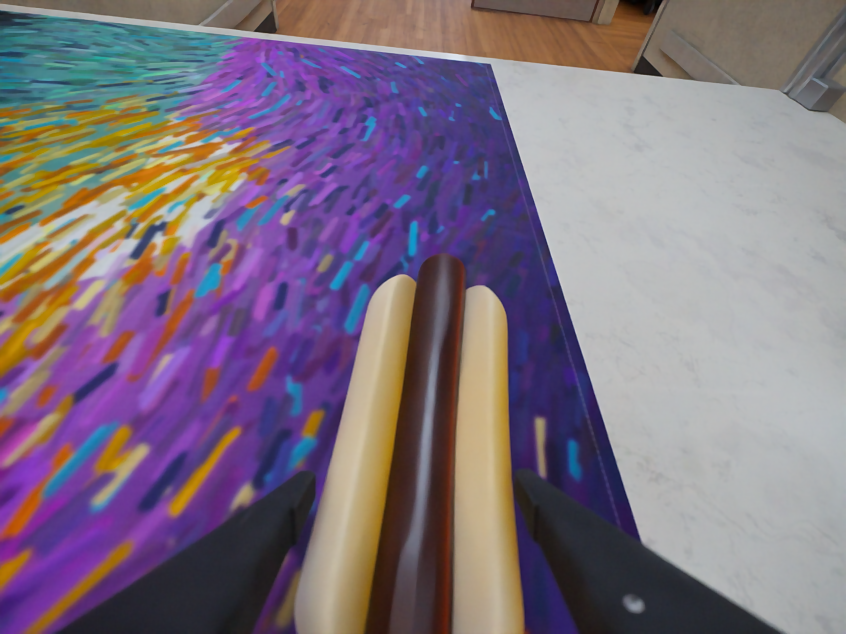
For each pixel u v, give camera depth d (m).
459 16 3.098
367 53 0.445
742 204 0.318
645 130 0.390
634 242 0.271
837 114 1.384
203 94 0.345
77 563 0.129
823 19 1.454
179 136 0.298
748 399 0.198
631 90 0.456
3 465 0.145
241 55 0.407
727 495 0.166
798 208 0.323
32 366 0.171
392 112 0.358
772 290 0.253
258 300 0.206
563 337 0.210
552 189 0.304
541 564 0.142
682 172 0.342
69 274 0.205
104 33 0.408
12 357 0.173
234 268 0.219
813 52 0.467
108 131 0.293
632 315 0.227
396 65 0.431
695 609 0.067
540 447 0.170
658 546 0.151
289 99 0.355
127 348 0.181
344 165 0.295
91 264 0.210
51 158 0.265
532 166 0.323
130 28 0.423
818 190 0.346
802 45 1.526
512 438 0.172
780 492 0.169
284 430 0.164
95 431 0.156
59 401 0.162
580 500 0.158
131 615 0.066
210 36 0.431
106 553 0.132
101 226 0.229
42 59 0.357
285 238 0.238
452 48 2.607
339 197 0.269
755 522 0.160
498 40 2.811
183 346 0.184
